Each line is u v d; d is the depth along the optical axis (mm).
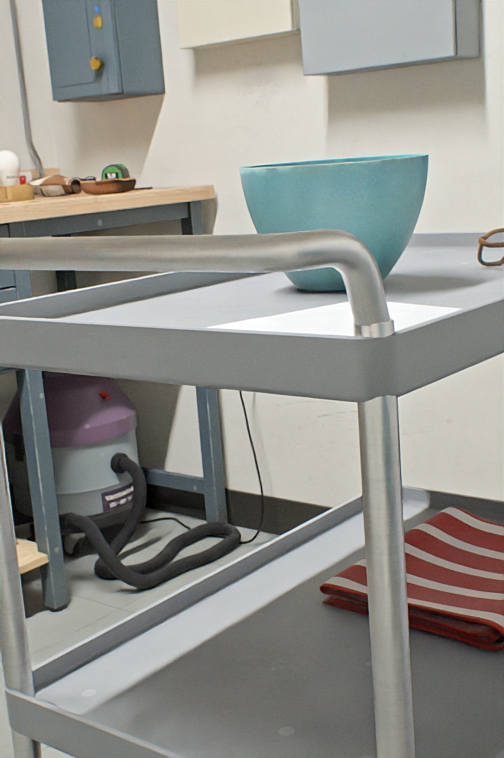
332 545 1298
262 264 596
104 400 2663
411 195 977
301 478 2672
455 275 1067
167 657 1038
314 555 1270
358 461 2549
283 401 2656
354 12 2173
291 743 871
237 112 2557
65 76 2657
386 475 651
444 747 849
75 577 2566
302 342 660
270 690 959
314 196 949
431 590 1103
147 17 2616
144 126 2754
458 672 966
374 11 2145
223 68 2555
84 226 2355
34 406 2269
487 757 793
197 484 2809
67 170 2970
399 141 2300
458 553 1197
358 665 993
